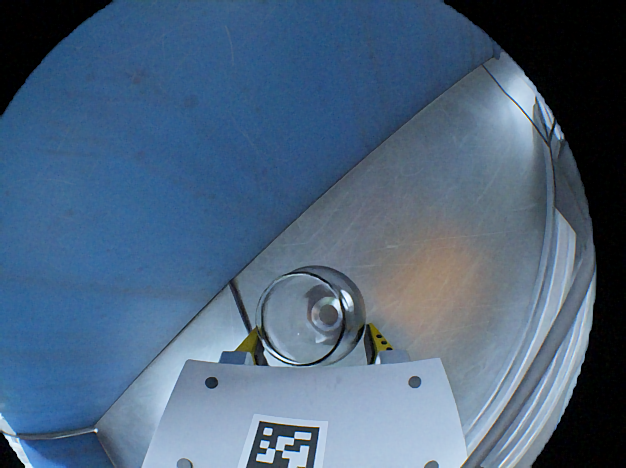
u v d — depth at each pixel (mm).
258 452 73
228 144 133
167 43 60
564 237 96
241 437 79
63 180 79
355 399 89
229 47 78
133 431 356
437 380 87
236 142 135
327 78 123
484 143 174
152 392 332
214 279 254
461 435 60
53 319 134
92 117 68
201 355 294
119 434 382
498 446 123
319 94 133
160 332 272
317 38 91
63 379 199
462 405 165
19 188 59
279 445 75
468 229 185
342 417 82
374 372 99
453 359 179
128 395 363
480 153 177
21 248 79
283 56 96
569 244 91
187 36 62
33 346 130
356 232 233
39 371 154
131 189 115
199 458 70
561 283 102
